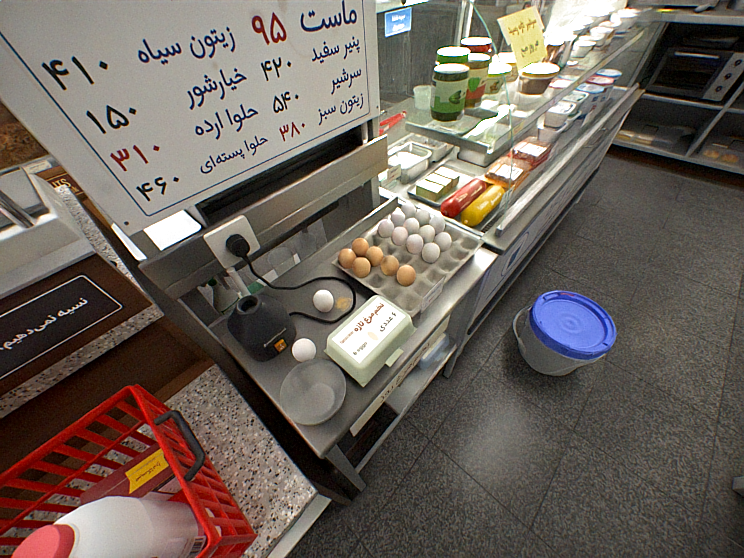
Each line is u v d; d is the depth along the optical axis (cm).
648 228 186.6
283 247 193.1
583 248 178.1
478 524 97.1
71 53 31.7
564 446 110.4
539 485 103.0
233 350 58.8
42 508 42.1
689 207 198.2
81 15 30.9
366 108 66.1
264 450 52.0
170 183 44.7
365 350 49.2
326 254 73.4
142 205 43.4
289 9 45.0
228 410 57.0
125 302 46.0
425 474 107.0
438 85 67.7
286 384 49.3
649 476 103.1
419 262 69.2
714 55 183.3
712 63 204.5
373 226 82.3
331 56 53.8
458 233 74.8
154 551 31.6
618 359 131.4
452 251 71.1
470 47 68.8
